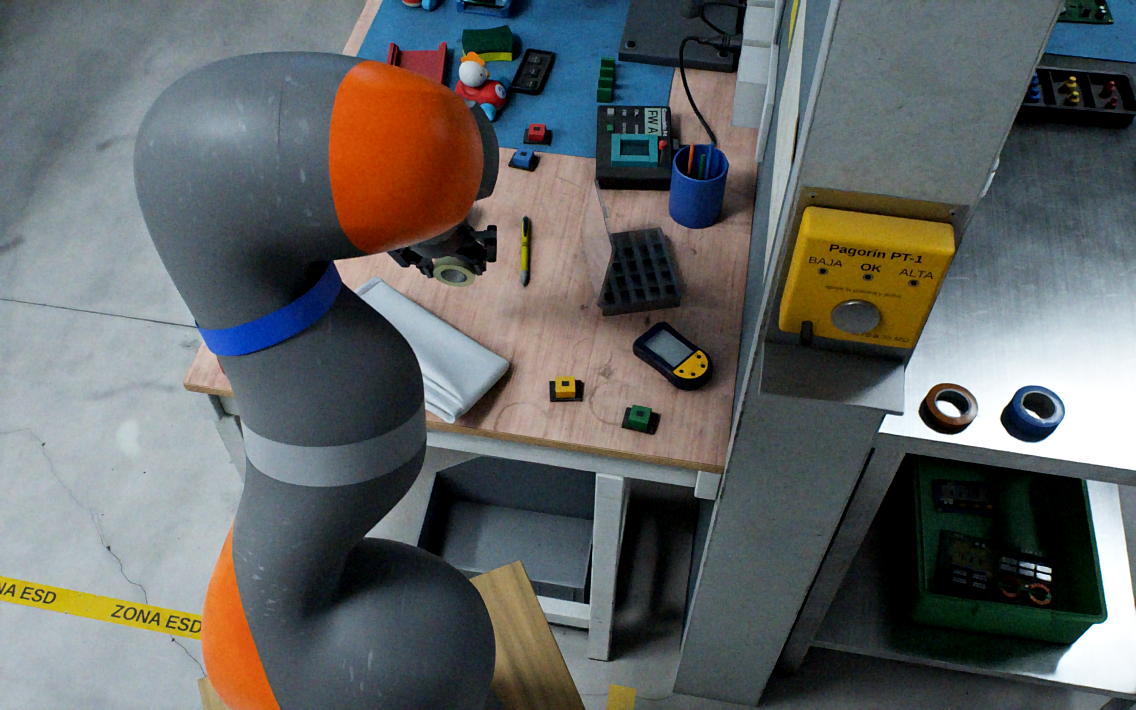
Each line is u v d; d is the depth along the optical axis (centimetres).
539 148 171.2
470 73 171.3
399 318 143.7
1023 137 155.7
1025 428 125.0
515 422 140.2
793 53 119.9
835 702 194.9
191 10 327.8
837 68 81.7
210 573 213.9
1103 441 124.4
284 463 73.5
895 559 189.9
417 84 65.3
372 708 81.9
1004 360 131.7
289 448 72.7
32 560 216.6
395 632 81.9
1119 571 187.2
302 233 65.4
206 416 151.7
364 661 81.1
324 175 63.0
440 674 82.9
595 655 198.5
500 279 155.1
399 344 75.7
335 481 73.7
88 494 225.6
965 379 130.2
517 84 180.5
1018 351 132.5
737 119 156.3
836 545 153.6
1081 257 141.5
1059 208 147.0
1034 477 198.3
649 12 188.7
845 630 182.3
